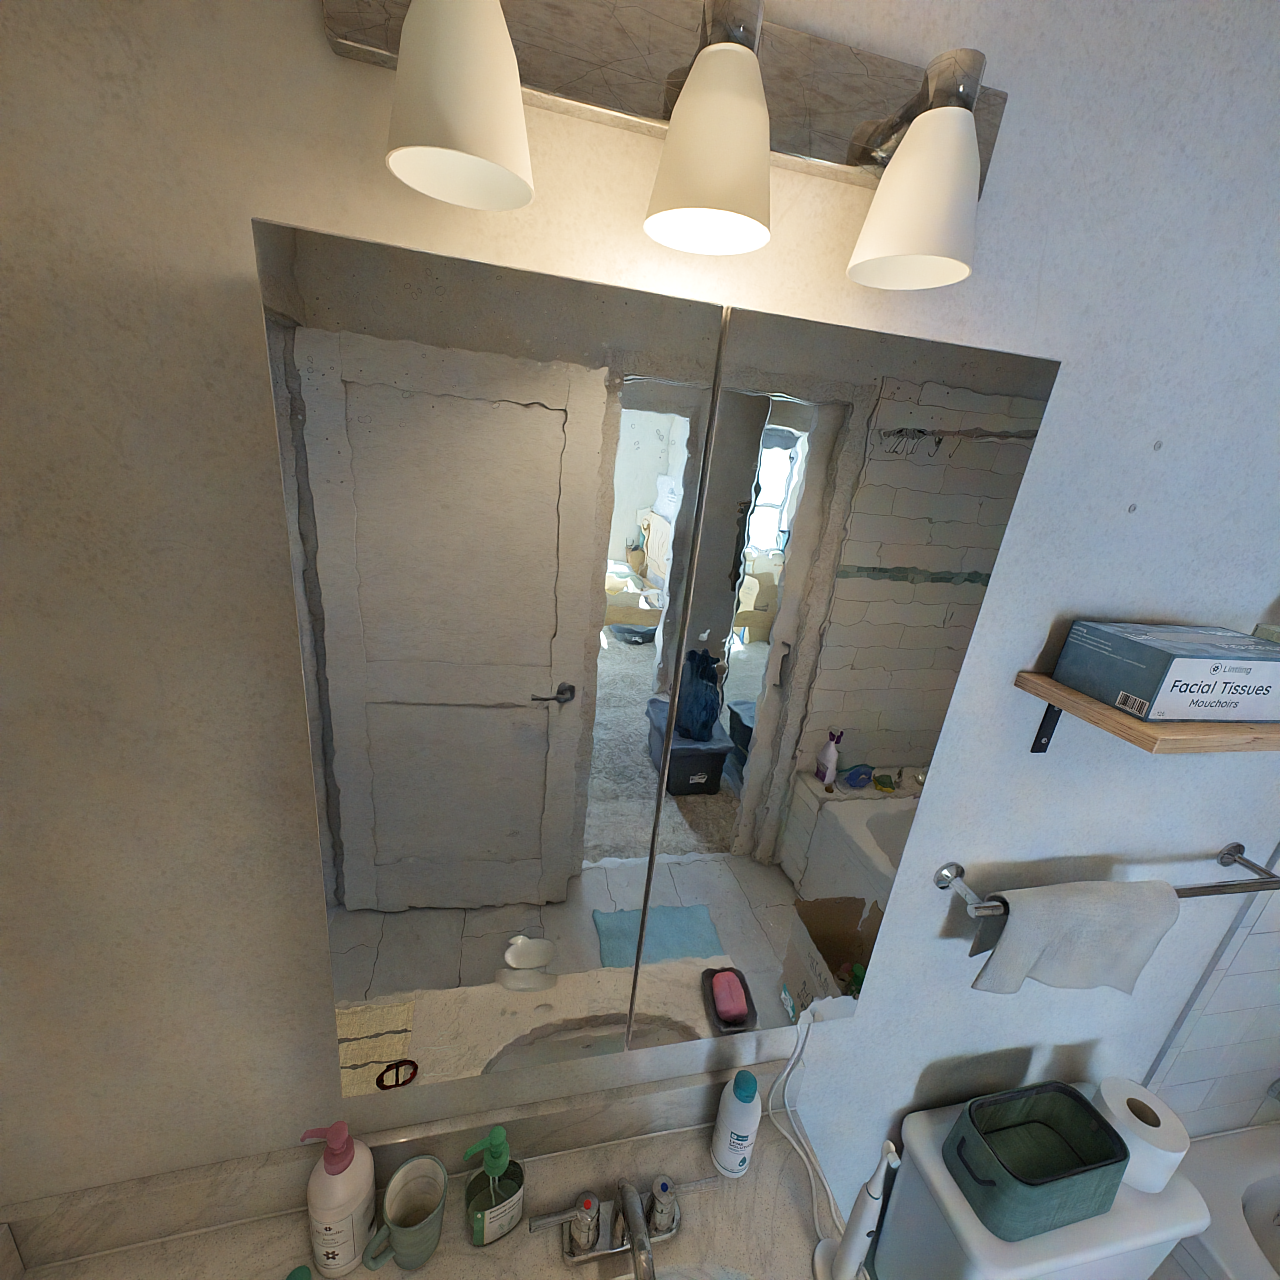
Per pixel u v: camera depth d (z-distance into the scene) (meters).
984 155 0.490
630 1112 0.843
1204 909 1.018
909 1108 1.039
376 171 0.424
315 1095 0.722
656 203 0.396
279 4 0.385
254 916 0.616
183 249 0.416
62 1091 0.639
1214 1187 1.226
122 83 0.383
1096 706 0.641
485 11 0.336
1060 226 0.547
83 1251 0.701
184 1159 0.710
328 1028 0.690
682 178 0.381
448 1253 0.731
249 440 0.464
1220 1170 1.257
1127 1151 0.899
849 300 0.528
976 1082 1.058
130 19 0.374
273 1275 0.701
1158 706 0.608
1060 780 0.822
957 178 0.413
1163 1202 0.944
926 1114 1.024
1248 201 0.580
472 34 0.332
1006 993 0.812
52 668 0.492
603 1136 0.848
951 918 0.879
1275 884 0.899
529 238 0.458
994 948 0.791
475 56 0.334
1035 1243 0.874
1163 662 0.596
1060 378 0.602
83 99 0.382
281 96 0.400
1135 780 0.857
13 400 0.425
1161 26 0.507
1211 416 0.659
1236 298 0.614
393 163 0.375
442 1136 0.772
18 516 0.450
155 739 0.530
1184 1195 0.957
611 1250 0.736
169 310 0.426
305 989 0.663
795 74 0.441
